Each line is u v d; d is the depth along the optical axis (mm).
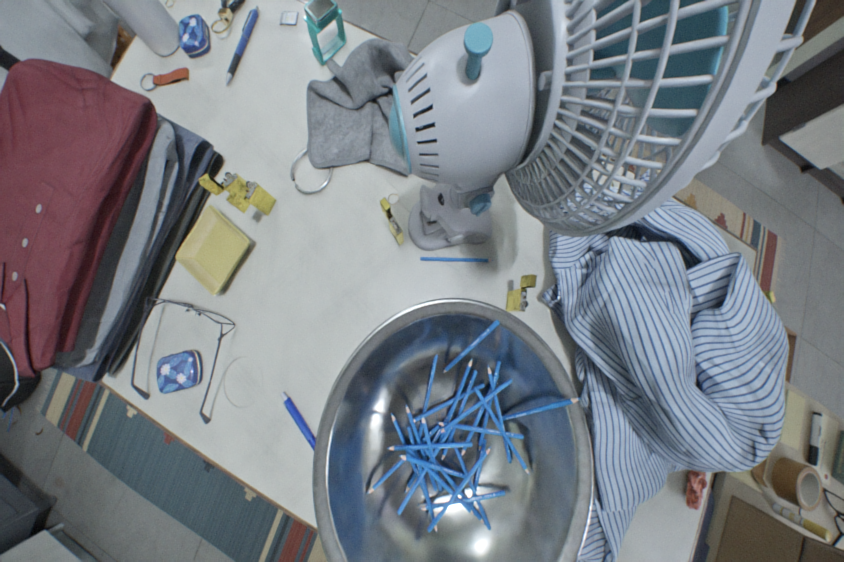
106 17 429
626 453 262
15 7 315
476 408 278
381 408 292
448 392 307
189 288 321
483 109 117
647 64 102
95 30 423
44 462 974
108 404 1000
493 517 273
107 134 246
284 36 360
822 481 556
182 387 291
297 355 314
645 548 294
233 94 350
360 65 301
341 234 330
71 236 223
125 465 976
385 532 257
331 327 318
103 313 266
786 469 537
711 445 182
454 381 308
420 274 326
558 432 243
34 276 241
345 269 325
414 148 135
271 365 312
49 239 244
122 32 525
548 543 227
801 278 1096
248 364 312
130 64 354
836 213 1137
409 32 1197
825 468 559
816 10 1051
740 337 190
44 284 236
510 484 280
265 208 320
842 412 1031
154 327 315
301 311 319
